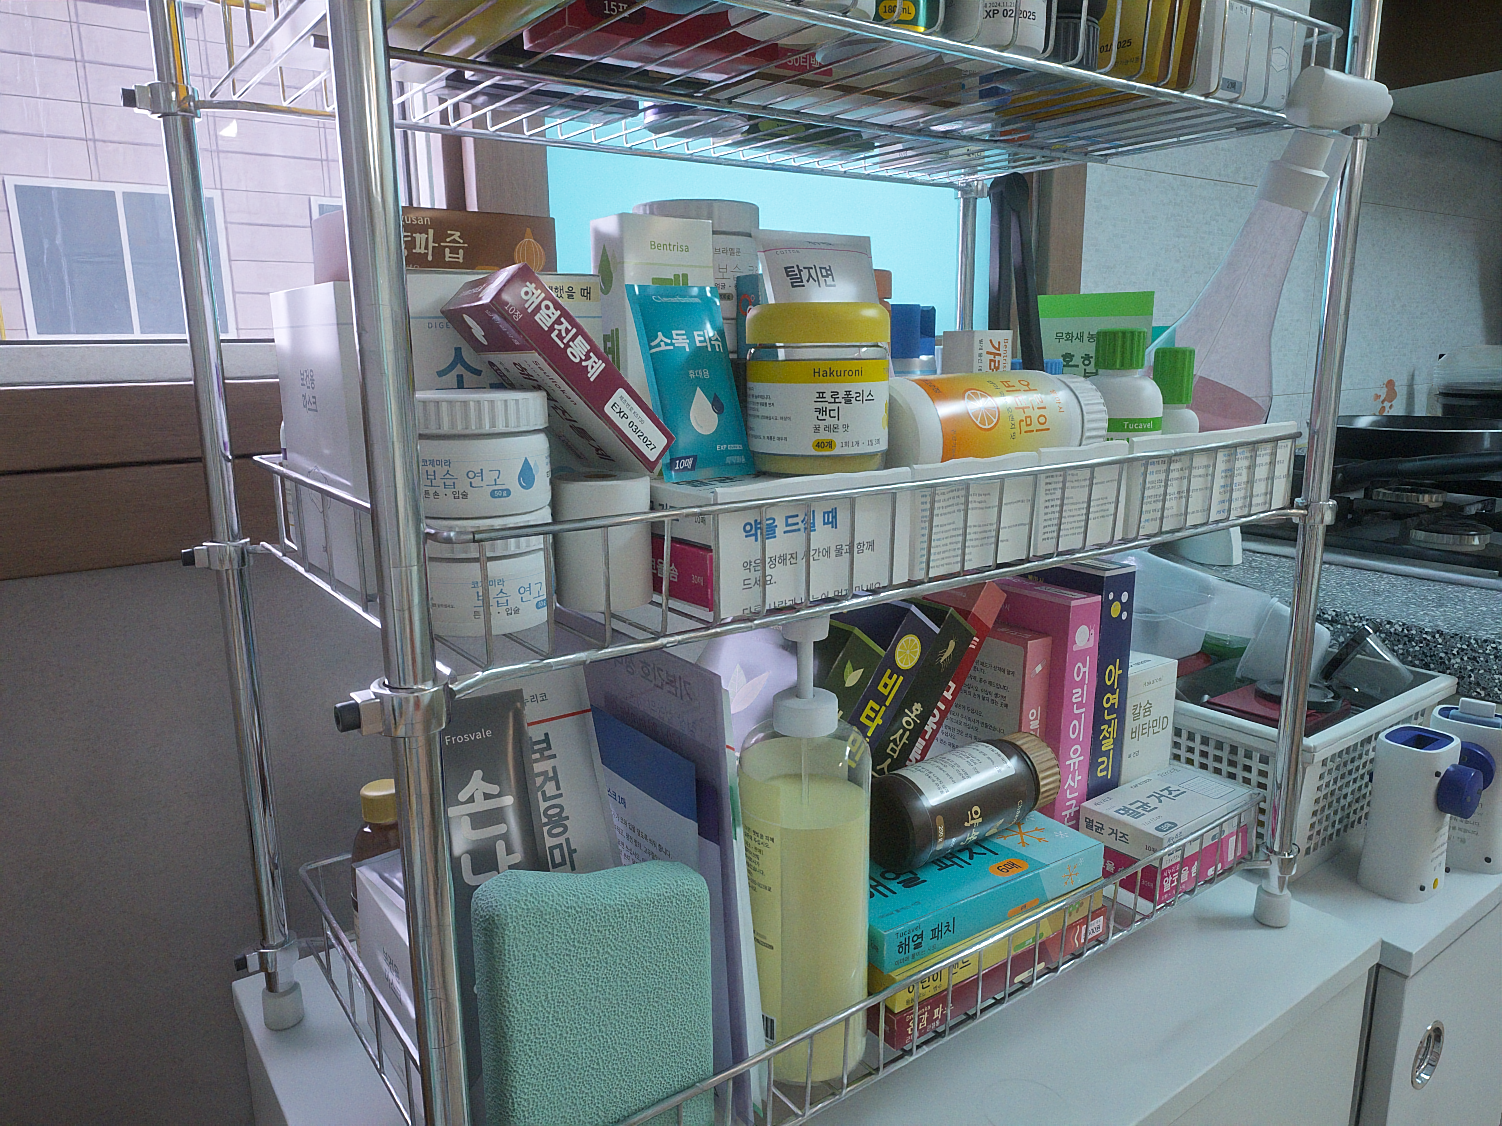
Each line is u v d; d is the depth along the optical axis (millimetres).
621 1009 386
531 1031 364
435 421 346
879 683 567
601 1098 387
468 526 352
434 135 860
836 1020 451
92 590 718
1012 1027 587
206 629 765
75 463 686
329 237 432
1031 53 443
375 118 272
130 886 763
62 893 738
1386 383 1821
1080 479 499
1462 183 1870
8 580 689
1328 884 755
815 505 403
